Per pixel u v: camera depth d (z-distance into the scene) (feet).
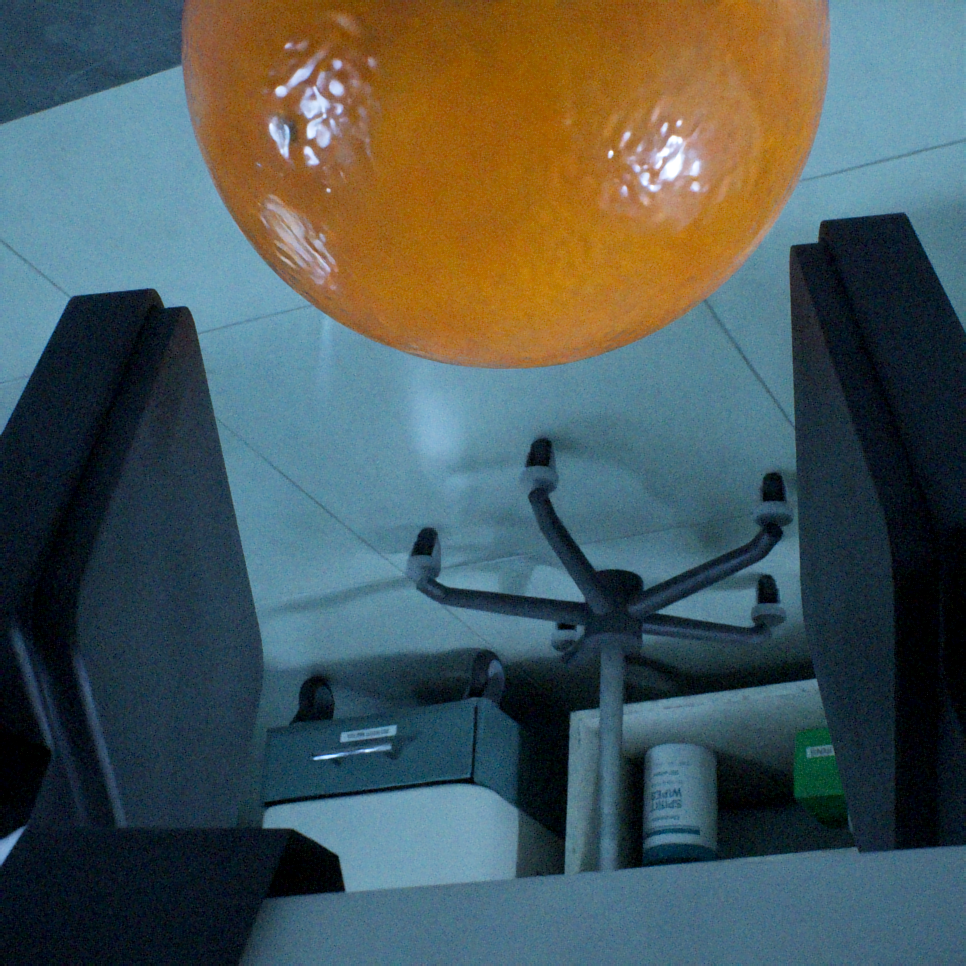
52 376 0.352
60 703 0.294
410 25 0.609
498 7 0.604
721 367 6.468
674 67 0.621
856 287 0.347
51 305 6.336
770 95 0.651
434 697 9.336
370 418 6.902
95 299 0.382
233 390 6.773
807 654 8.624
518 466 7.171
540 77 0.609
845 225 0.373
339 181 0.640
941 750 0.292
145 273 6.136
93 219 5.883
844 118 5.271
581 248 0.644
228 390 6.774
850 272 0.353
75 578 0.294
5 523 0.304
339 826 8.415
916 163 5.429
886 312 0.336
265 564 8.063
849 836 8.962
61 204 5.822
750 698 8.131
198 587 0.376
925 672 0.290
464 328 0.677
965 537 0.272
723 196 0.657
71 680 0.291
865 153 5.404
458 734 8.358
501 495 7.388
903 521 0.283
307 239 0.667
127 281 6.183
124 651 0.316
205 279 6.149
